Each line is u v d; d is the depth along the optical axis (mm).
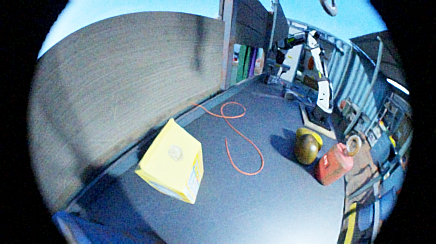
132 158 211
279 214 162
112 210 117
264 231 137
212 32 317
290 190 202
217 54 403
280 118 418
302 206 165
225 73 526
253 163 262
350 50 1165
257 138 327
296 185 210
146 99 258
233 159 269
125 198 153
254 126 368
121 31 113
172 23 196
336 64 1787
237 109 438
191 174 141
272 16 644
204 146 293
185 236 127
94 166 159
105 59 119
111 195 143
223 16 350
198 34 281
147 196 173
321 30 1529
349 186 706
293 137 339
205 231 140
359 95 1537
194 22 241
